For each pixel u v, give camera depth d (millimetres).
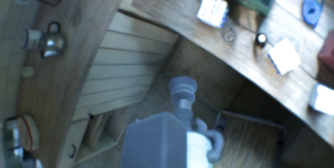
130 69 1155
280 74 522
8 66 951
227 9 542
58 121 910
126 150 105
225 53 589
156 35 1168
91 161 2082
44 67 934
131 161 98
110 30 822
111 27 806
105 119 1366
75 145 1099
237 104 1394
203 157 113
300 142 1191
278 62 469
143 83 1423
